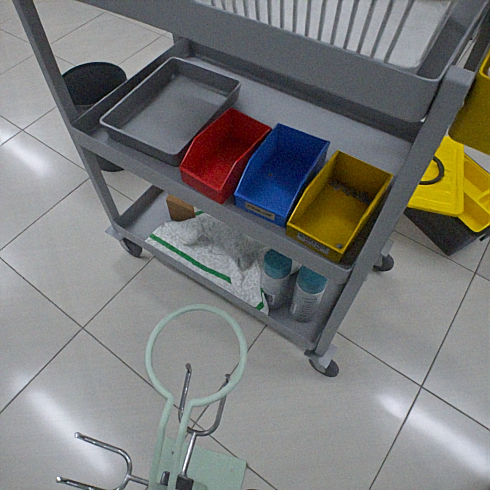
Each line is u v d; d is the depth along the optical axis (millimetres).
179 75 968
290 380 1025
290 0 505
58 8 2084
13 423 975
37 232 1289
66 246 1258
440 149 1246
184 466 695
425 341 1076
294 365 1046
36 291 1174
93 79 1327
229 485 896
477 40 616
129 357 1064
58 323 1119
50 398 1009
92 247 1255
